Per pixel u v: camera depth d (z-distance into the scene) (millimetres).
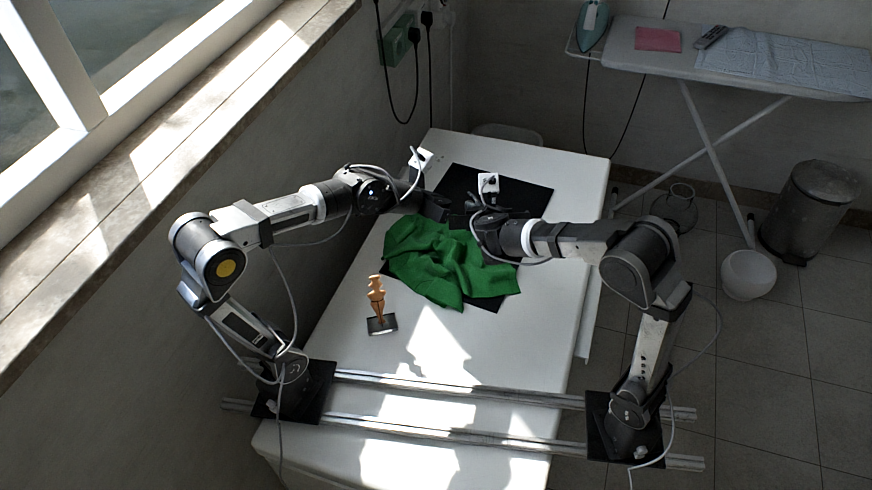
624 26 1949
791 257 2255
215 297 697
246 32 1127
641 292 656
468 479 921
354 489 979
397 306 1168
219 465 1205
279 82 1005
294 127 1201
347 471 938
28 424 719
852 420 1822
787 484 1693
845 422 1819
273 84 992
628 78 2285
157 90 937
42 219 772
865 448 1756
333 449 964
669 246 679
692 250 2358
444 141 1546
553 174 1436
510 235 812
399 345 1103
